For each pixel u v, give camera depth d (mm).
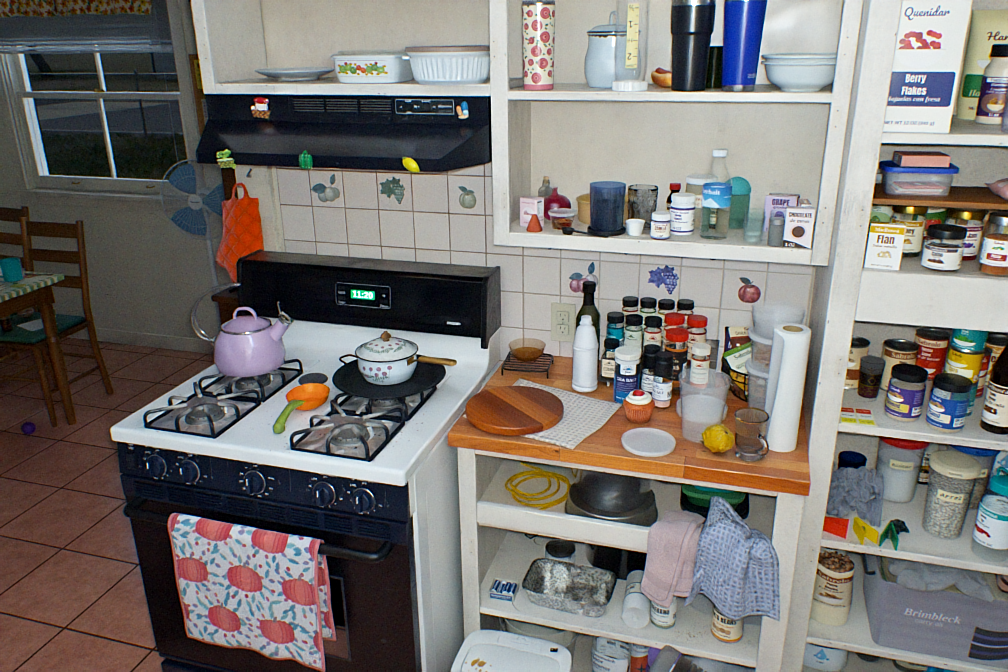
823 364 1711
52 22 4268
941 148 1851
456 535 2056
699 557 1836
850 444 2155
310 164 1847
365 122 1934
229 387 2048
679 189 1979
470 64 1804
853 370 1894
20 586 2777
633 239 1850
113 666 2418
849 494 1916
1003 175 1833
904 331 2014
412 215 2306
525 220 1983
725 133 1979
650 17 1940
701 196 1902
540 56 1788
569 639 2182
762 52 1893
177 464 1884
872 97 1512
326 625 1858
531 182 2169
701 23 1658
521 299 2294
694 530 1831
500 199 1910
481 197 2224
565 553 2239
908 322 1631
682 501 1983
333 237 2407
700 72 1702
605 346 2091
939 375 1705
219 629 1918
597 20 1978
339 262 2280
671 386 1973
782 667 2000
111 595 2726
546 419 1884
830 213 1702
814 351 1860
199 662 2103
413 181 2268
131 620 2607
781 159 1962
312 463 1745
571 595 2120
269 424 1896
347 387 1996
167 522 1855
